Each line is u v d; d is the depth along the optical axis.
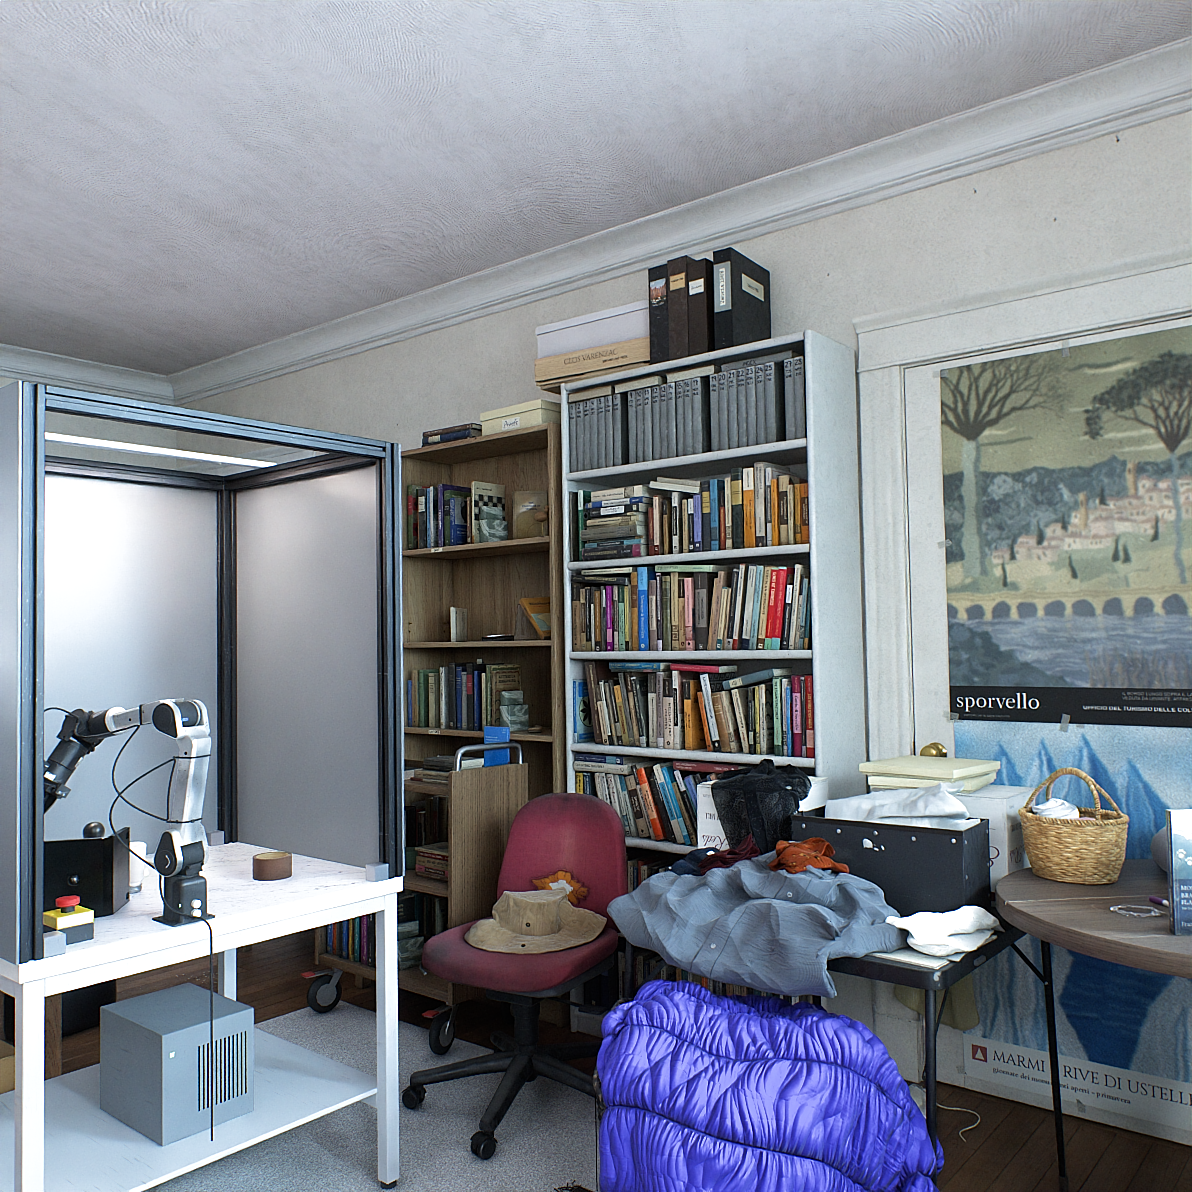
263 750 2.871
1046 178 2.821
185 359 5.160
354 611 2.619
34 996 1.858
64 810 2.631
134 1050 2.265
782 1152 1.773
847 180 3.145
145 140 2.927
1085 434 2.743
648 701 3.271
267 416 5.092
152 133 2.888
